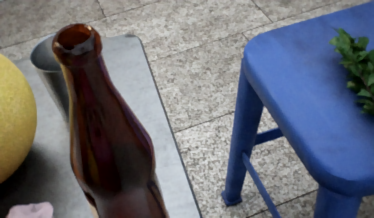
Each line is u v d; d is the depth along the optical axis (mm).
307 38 735
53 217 435
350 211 592
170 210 449
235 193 1027
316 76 673
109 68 606
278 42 735
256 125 856
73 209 462
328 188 583
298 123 615
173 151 500
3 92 424
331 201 583
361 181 553
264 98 688
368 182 554
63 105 517
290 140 635
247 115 825
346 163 564
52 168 500
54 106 567
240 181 994
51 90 503
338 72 674
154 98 559
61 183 485
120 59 617
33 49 506
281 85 668
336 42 660
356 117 612
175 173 479
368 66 617
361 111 606
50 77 483
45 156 513
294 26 759
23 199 476
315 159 578
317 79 669
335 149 580
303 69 686
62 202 469
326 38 730
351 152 574
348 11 772
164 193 463
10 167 446
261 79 686
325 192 587
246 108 811
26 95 453
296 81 670
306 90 656
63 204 467
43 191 481
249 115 825
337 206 582
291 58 706
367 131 594
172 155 496
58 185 484
